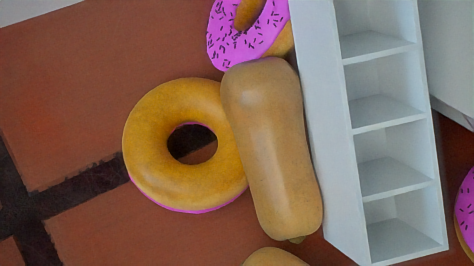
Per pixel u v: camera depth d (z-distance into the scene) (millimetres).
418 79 910
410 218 981
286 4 986
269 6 993
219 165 993
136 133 1003
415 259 1001
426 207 947
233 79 957
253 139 959
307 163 968
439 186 923
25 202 1023
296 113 962
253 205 1018
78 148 1037
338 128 912
